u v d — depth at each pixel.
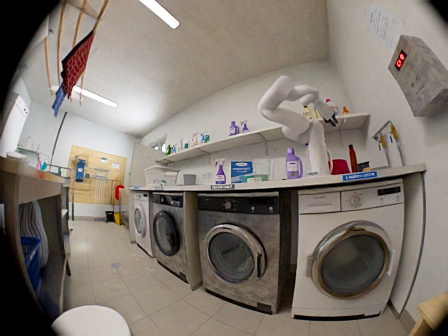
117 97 1.536
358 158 0.954
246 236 0.665
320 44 0.999
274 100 0.510
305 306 0.461
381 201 0.416
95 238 1.090
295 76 1.369
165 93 1.800
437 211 0.164
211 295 0.733
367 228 0.402
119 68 1.027
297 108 1.307
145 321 0.326
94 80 0.975
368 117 0.770
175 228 0.960
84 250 0.695
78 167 1.549
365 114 0.749
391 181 0.402
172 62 1.250
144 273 0.823
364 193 0.468
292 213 1.170
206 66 1.424
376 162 0.762
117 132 2.610
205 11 0.688
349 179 0.450
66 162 1.310
